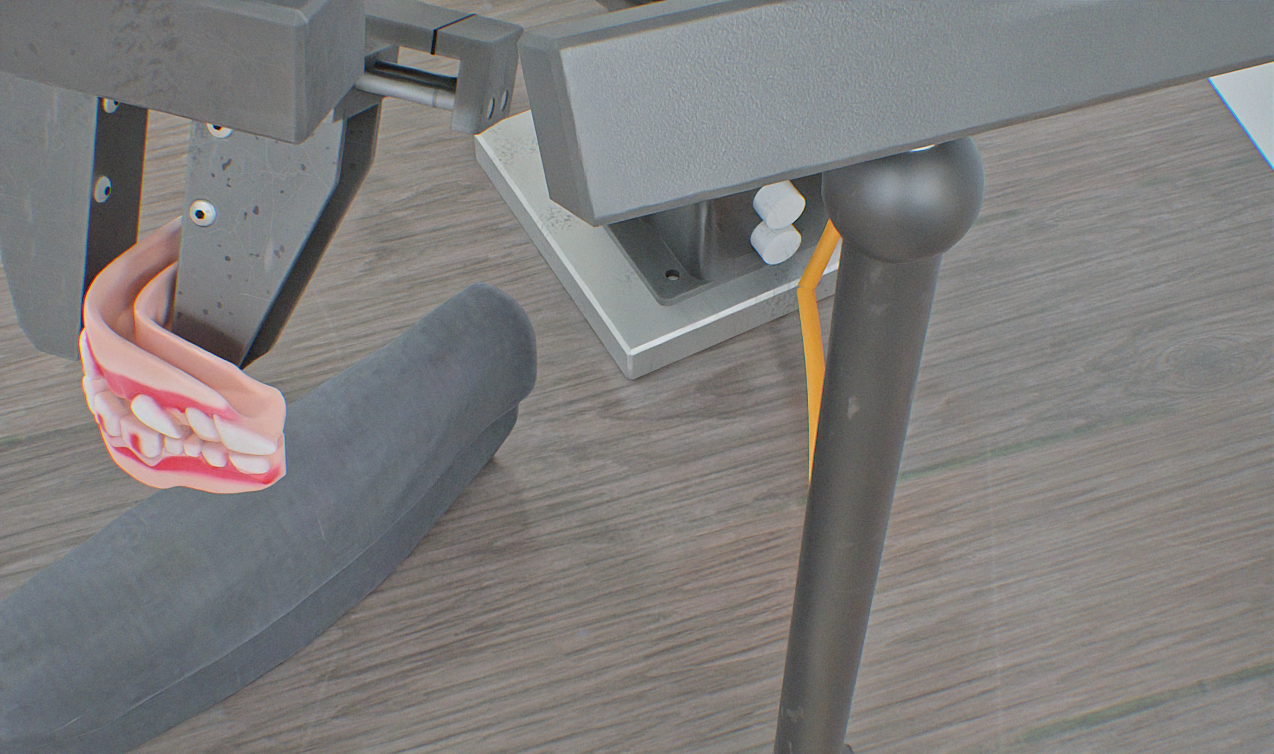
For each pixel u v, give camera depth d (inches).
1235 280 27.15
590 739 22.41
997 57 10.71
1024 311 26.75
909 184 11.56
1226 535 24.32
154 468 16.20
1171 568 23.99
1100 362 26.16
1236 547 24.20
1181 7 10.94
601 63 10.09
